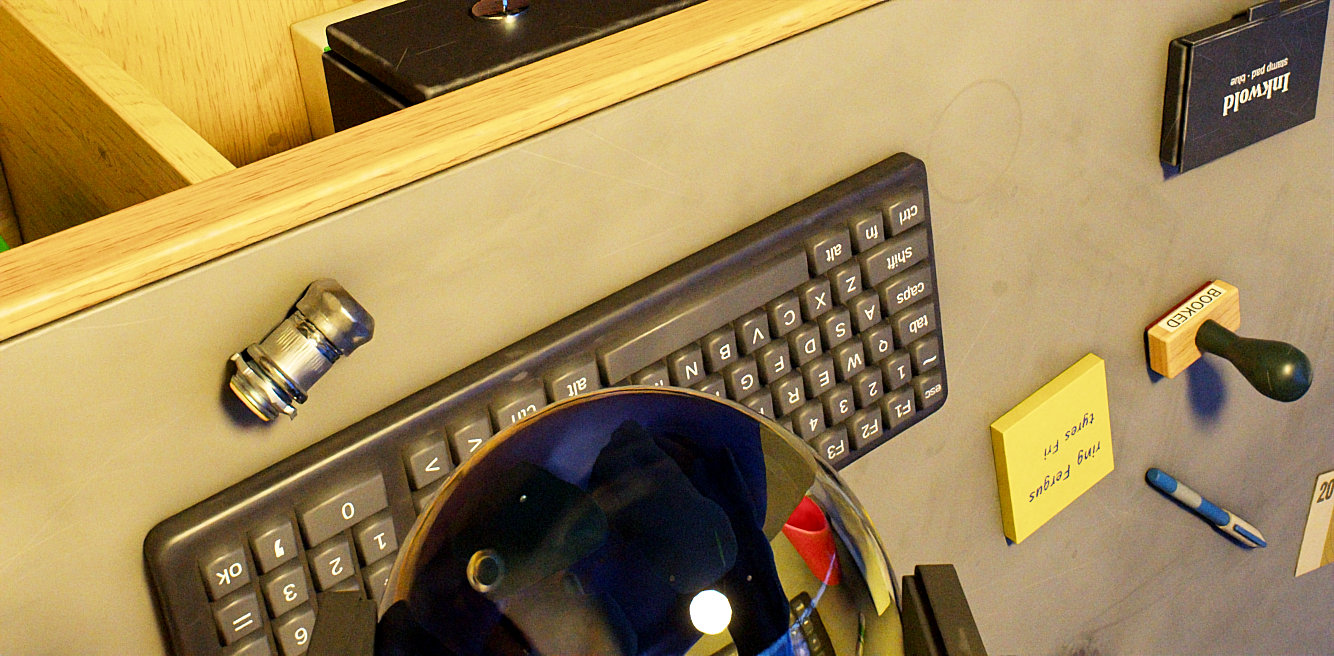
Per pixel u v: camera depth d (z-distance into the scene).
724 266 0.666
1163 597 0.971
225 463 0.567
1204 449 0.954
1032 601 0.892
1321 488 1.046
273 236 0.556
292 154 0.586
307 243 0.562
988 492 0.841
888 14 0.701
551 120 0.610
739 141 0.670
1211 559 0.992
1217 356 0.935
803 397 0.702
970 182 0.766
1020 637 0.894
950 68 0.735
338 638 0.220
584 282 0.641
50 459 0.529
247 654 0.568
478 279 0.610
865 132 0.714
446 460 0.599
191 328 0.545
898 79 0.717
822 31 0.681
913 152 0.736
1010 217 0.791
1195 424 0.941
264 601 0.575
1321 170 0.946
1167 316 0.887
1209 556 0.990
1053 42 0.773
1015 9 0.750
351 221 0.570
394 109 0.654
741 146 0.672
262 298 0.558
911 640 0.228
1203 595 0.998
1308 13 0.864
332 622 0.223
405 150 0.581
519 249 0.617
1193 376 0.926
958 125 0.749
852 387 0.726
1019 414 0.829
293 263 0.561
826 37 0.683
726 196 0.674
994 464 0.838
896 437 0.785
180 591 0.555
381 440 0.587
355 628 0.224
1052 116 0.788
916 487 0.805
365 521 0.589
